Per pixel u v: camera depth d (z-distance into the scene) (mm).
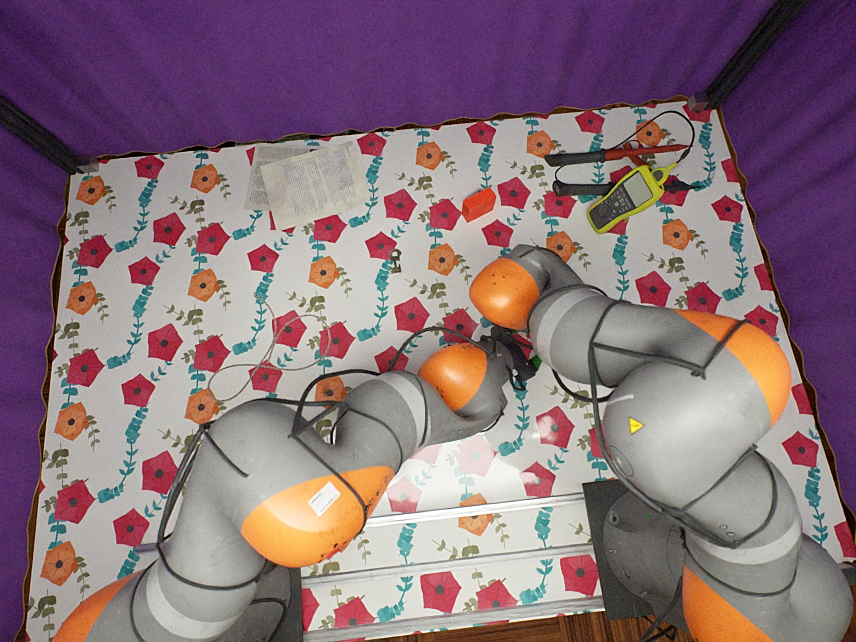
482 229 1276
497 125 1361
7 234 1116
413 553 1069
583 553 1048
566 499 1080
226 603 569
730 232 1267
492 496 1099
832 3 987
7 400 1060
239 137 1327
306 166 1330
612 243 1262
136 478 1117
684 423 466
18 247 1146
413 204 1298
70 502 1104
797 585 631
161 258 1263
